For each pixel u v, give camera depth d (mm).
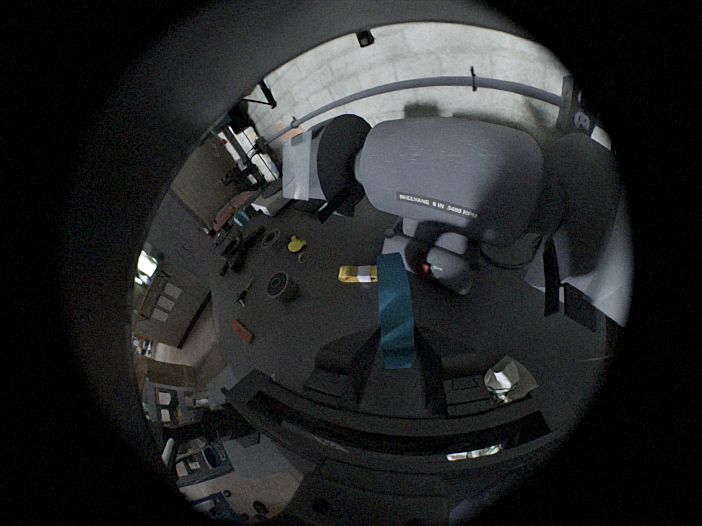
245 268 412
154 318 1077
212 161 1305
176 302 1409
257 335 258
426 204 120
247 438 191
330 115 348
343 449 99
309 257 336
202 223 1392
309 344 218
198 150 1083
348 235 335
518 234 69
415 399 124
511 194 59
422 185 110
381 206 174
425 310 191
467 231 114
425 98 180
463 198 91
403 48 100
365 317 218
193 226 1182
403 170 114
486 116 129
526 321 106
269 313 282
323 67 203
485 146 61
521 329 105
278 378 193
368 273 236
